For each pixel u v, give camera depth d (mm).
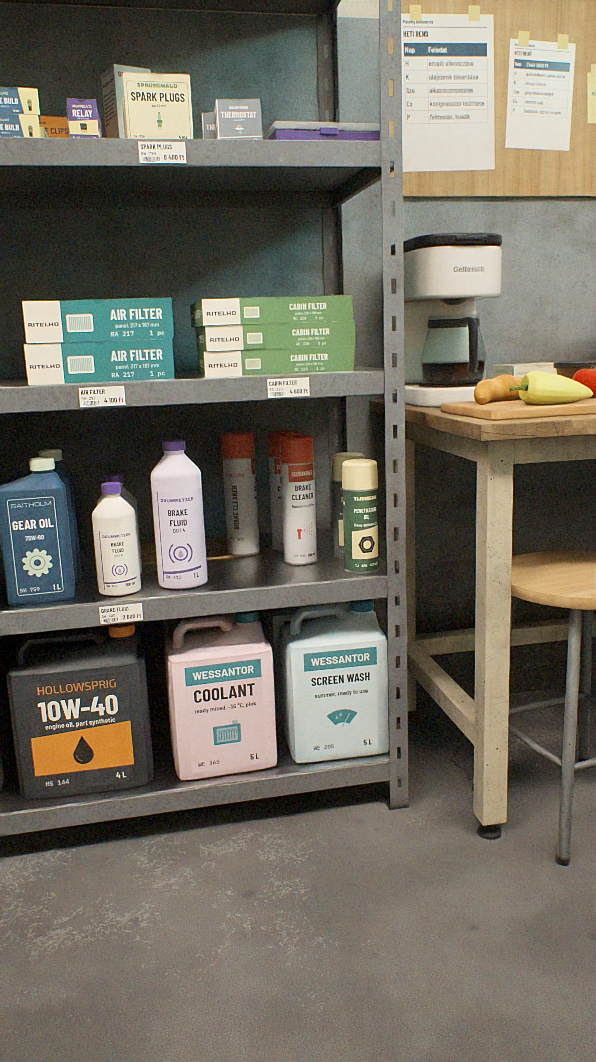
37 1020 1120
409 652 1827
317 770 1545
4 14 1550
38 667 1435
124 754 1484
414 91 1717
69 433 1730
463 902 1321
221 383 1358
